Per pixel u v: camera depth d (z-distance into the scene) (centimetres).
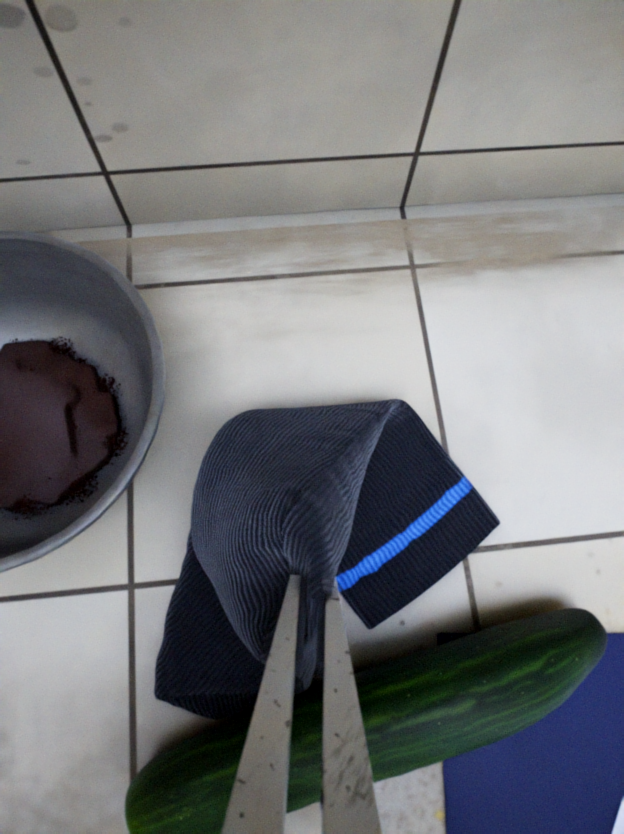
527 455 27.0
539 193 31.2
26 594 24.4
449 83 23.6
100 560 24.9
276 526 17.1
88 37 20.1
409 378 28.1
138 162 26.0
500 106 25.1
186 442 26.7
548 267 30.3
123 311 23.7
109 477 24.7
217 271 29.5
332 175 28.2
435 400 27.7
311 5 19.8
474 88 24.0
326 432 21.7
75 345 26.7
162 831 18.9
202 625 23.0
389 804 22.4
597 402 28.0
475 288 29.8
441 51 22.1
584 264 30.4
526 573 25.4
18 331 26.5
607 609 25.0
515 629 22.0
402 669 21.2
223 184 28.0
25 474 24.3
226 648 22.9
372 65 22.4
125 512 25.6
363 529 25.3
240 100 23.4
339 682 13.2
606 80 24.2
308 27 20.6
